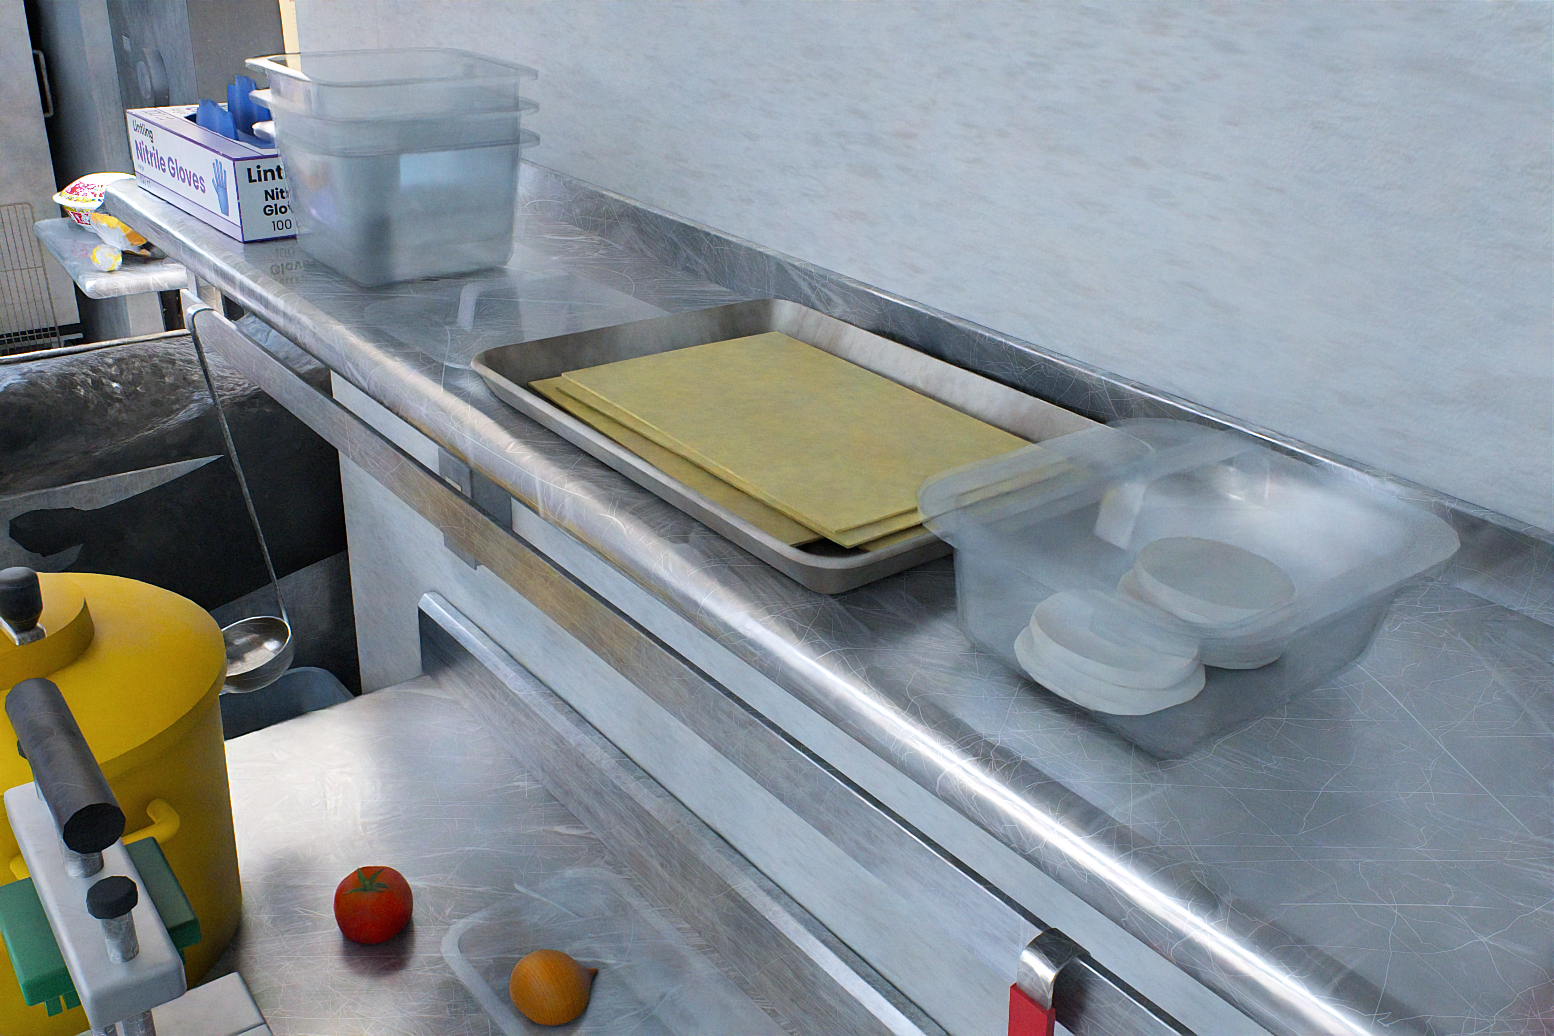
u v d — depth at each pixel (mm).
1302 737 531
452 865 1363
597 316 965
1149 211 747
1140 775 504
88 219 3305
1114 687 524
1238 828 478
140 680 1103
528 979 1185
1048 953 559
